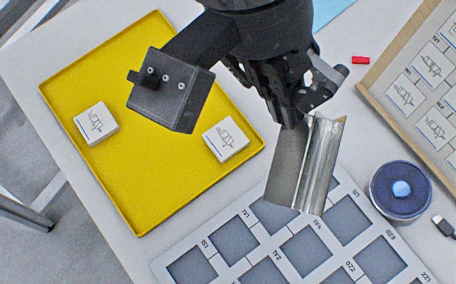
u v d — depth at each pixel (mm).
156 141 836
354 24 887
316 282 744
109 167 826
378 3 897
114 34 905
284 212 784
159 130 841
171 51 327
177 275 763
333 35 882
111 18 916
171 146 832
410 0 896
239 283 749
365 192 795
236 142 810
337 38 880
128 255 784
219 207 800
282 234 768
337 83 389
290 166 493
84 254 1550
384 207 760
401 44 760
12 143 1674
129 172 822
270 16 336
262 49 360
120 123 849
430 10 708
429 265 756
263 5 334
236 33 347
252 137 829
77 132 848
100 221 803
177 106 316
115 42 897
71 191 1613
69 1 1832
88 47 900
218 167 817
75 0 1832
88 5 927
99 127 830
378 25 884
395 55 774
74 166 833
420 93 765
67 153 841
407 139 802
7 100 1723
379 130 825
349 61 866
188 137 835
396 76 785
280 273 756
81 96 868
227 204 800
